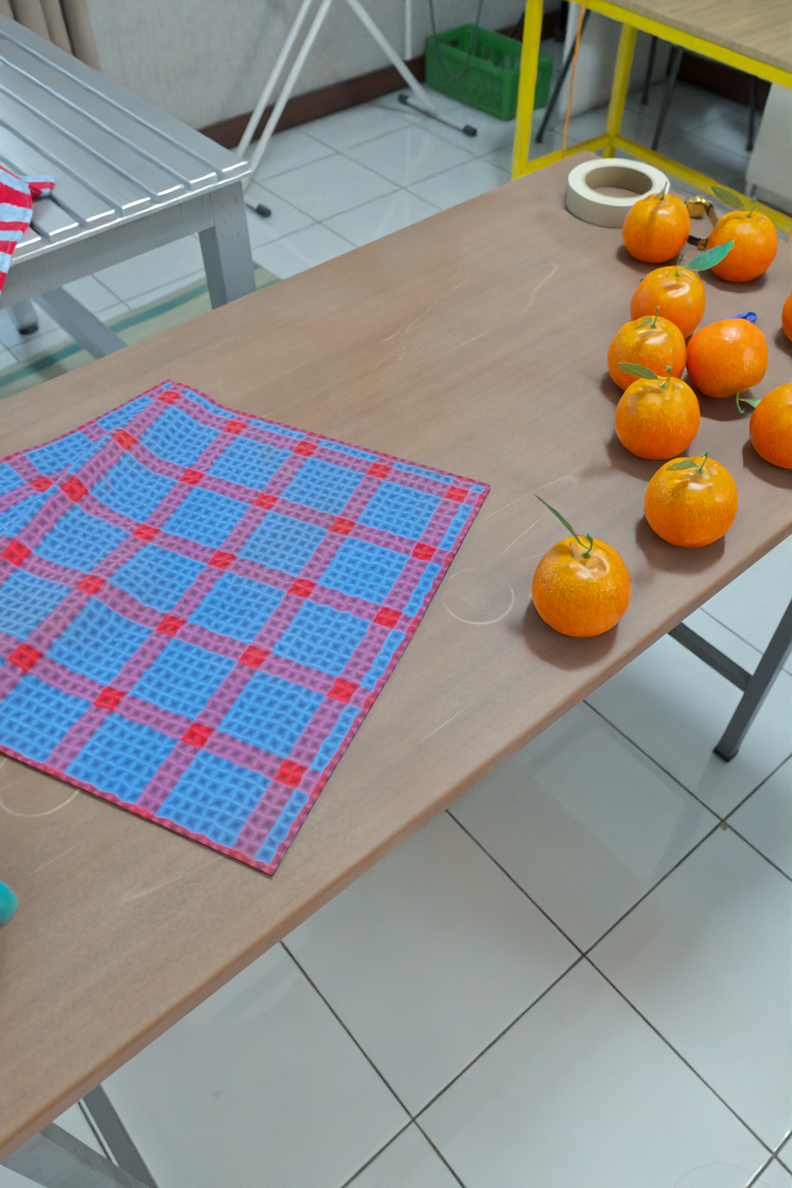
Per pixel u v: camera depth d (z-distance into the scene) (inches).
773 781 54.46
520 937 48.57
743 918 49.16
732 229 35.25
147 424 30.23
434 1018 45.98
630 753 55.74
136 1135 42.73
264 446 30.32
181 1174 41.71
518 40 128.00
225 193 43.63
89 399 32.18
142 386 32.65
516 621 25.62
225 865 21.04
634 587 26.41
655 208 36.15
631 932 48.71
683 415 28.27
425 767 22.65
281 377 32.94
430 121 113.98
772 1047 45.02
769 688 49.82
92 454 28.47
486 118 114.45
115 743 23.00
